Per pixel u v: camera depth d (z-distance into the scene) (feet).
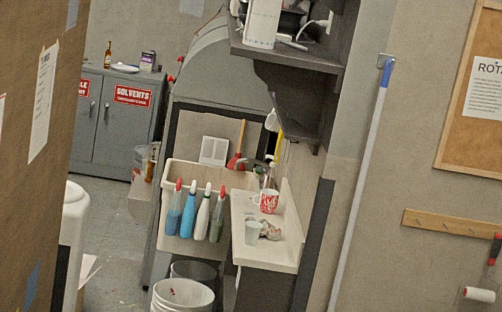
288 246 9.518
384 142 8.490
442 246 8.861
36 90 6.118
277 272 8.938
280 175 12.271
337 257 8.841
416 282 8.971
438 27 8.169
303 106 9.291
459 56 8.264
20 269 6.764
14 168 5.826
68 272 9.069
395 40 8.187
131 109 19.363
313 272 8.851
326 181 8.557
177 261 12.985
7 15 4.859
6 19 4.852
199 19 20.313
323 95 9.265
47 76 6.460
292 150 11.373
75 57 7.712
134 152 19.001
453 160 8.534
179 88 12.922
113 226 16.783
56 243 8.614
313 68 8.297
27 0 5.312
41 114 6.488
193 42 15.842
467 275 8.975
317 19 11.133
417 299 9.031
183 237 11.597
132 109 19.364
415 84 8.327
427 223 8.711
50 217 7.893
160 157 13.235
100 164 19.742
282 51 8.648
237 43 8.560
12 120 5.491
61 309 9.175
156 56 20.530
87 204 9.299
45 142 6.889
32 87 5.961
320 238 8.740
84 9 7.746
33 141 6.351
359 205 8.679
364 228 8.758
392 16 8.116
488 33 8.163
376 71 8.269
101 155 19.654
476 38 8.172
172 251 12.027
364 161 8.344
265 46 8.569
